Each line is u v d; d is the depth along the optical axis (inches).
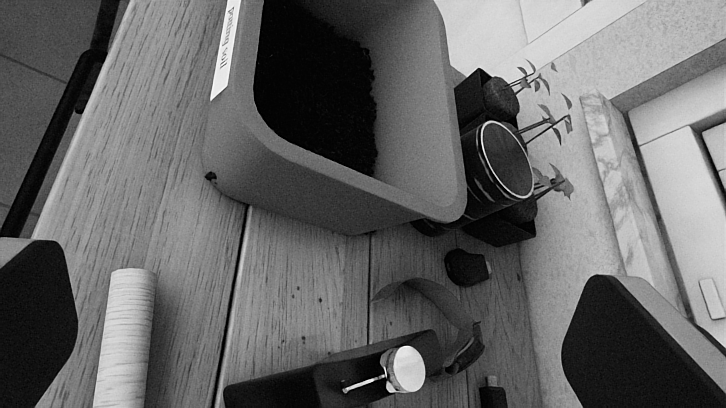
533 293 21.97
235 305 12.33
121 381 9.17
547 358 20.37
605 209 20.59
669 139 20.85
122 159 11.82
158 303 11.09
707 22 19.84
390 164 16.49
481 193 15.97
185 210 12.40
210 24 15.39
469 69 35.68
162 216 11.94
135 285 10.01
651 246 18.25
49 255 2.71
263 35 15.50
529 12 31.78
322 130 15.93
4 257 2.48
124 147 11.97
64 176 10.79
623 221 18.42
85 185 11.02
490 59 34.16
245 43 10.54
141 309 9.91
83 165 11.16
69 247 10.32
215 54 15.06
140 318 9.83
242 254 13.05
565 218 21.98
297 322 13.33
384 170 16.61
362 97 18.25
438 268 18.30
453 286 18.49
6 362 2.39
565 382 19.42
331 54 17.92
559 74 25.18
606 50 23.34
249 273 12.93
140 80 12.97
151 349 10.62
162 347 10.78
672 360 2.36
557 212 22.42
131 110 12.47
